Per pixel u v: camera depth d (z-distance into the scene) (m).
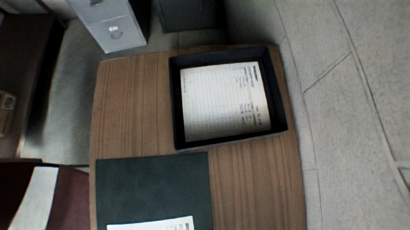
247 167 0.458
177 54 0.540
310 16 0.355
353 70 0.253
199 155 0.463
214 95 0.497
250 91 0.502
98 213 0.417
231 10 1.202
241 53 0.508
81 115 1.266
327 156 0.348
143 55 0.539
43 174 1.137
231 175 0.453
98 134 0.474
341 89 0.290
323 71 0.342
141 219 0.419
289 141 0.476
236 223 0.422
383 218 0.213
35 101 1.297
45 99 1.302
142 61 0.534
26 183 0.540
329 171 0.340
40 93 1.317
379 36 0.203
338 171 0.309
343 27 0.261
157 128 0.481
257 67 0.522
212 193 0.441
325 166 0.356
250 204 0.434
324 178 0.359
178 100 0.497
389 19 0.193
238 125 0.477
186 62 0.511
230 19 1.272
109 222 0.413
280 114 0.463
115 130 0.478
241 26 0.992
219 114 0.484
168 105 0.498
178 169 0.453
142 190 0.438
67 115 1.265
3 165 0.483
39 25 1.276
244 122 0.479
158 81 0.516
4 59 1.178
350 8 0.240
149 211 0.425
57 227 0.633
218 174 0.453
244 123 0.478
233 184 0.447
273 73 0.474
